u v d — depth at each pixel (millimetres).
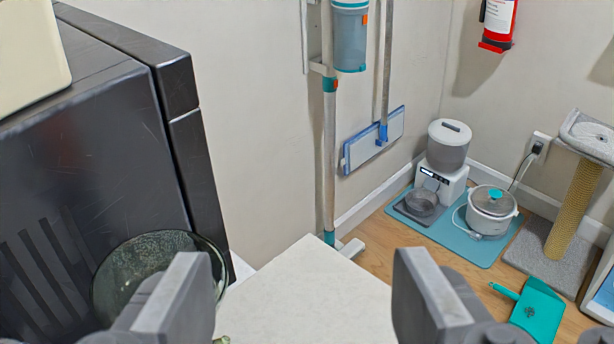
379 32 1280
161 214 323
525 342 58
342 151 1406
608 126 1220
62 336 293
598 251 1481
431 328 70
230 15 873
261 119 1076
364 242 1608
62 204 256
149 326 68
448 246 1565
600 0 1123
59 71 236
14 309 253
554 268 1415
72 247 274
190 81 292
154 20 753
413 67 1518
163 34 781
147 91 271
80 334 306
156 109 282
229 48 910
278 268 386
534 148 1489
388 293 359
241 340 328
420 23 1430
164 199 319
